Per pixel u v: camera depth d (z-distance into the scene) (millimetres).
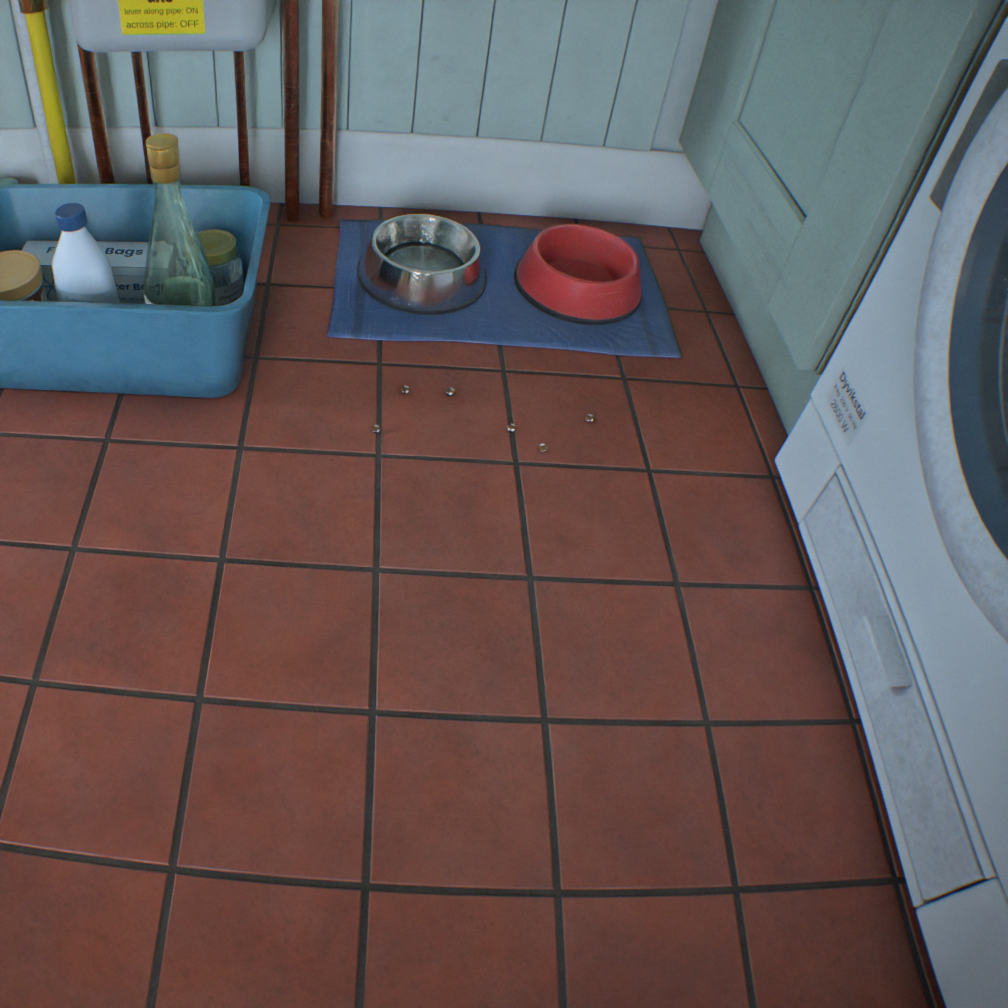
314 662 744
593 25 1018
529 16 1021
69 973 563
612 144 1143
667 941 563
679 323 1064
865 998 515
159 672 740
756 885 586
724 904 577
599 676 724
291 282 1131
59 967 566
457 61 1081
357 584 800
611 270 1116
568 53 1052
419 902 597
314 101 1148
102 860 625
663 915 577
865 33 657
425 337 1043
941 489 523
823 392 771
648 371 1000
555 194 1212
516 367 1007
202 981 560
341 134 1182
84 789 665
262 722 705
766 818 622
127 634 767
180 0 891
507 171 1193
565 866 610
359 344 1040
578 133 1138
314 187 1249
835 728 671
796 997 522
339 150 1198
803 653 726
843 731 668
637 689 713
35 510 869
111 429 950
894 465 645
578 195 1208
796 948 547
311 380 997
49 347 926
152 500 876
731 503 855
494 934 577
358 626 768
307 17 1056
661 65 1044
